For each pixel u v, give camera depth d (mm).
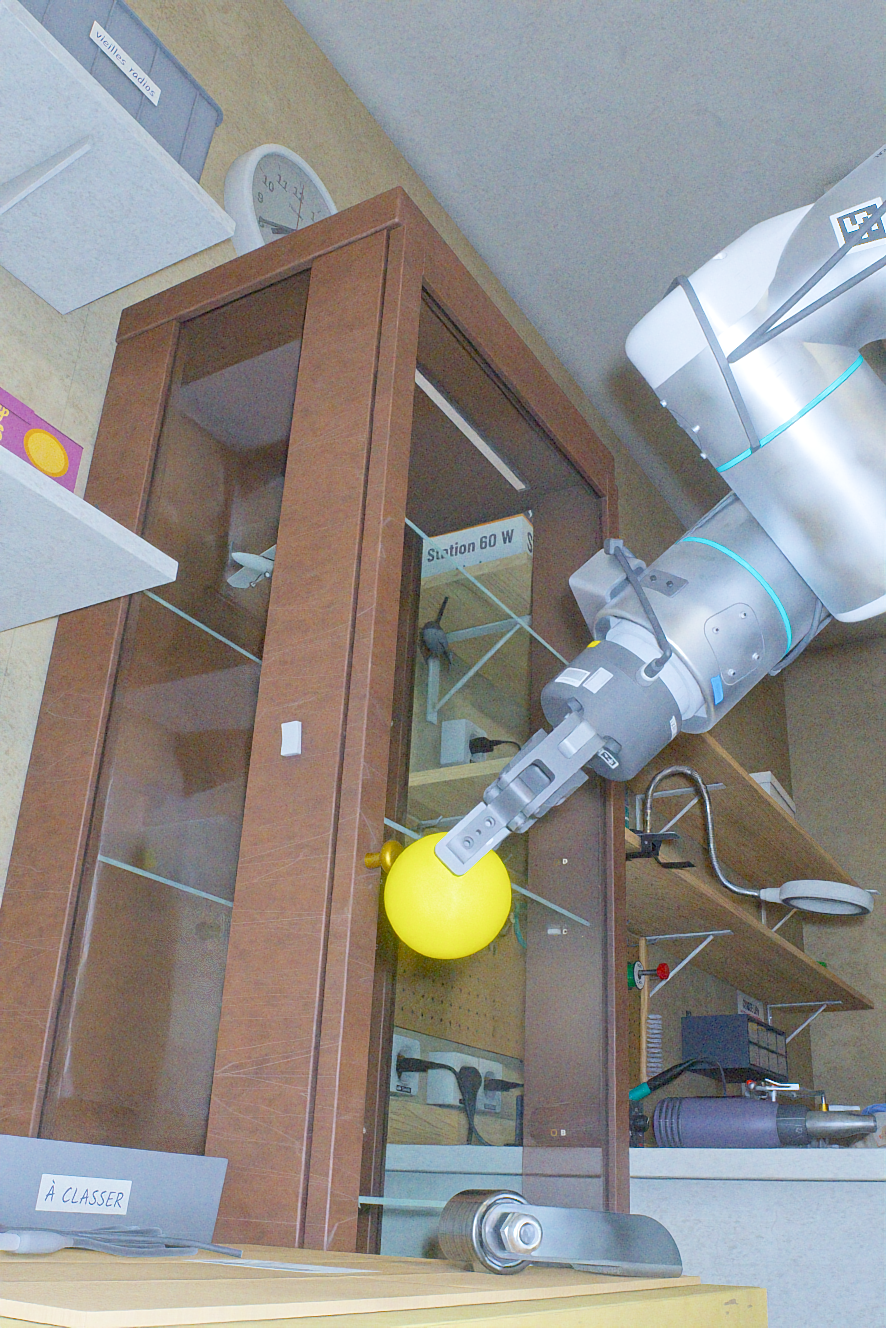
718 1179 1255
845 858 3531
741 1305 554
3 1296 290
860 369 628
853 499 622
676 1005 2505
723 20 1837
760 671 708
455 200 2208
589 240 2284
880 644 3737
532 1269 598
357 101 2002
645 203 2192
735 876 3027
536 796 649
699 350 623
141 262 1196
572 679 686
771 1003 3010
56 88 1005
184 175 1105
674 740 2204
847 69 1904
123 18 1099
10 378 1210
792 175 2112
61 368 1277
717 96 1968
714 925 2245
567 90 1974
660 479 3012
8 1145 627
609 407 2756
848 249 598
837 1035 3343
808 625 723
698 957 2520
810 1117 1218
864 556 630
